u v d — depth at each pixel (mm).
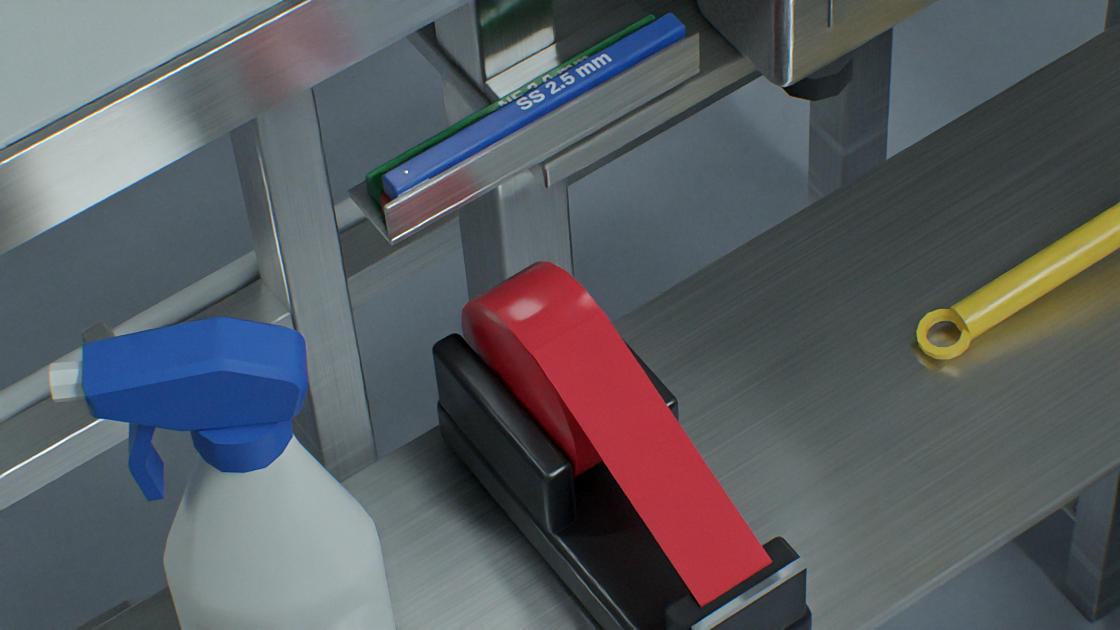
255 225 1748
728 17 1293
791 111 2227
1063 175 1426
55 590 2004
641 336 1380
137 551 2020
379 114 2245
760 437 1343
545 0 1282
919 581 1293
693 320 1384
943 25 2271
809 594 1292
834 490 1324
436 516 1326
